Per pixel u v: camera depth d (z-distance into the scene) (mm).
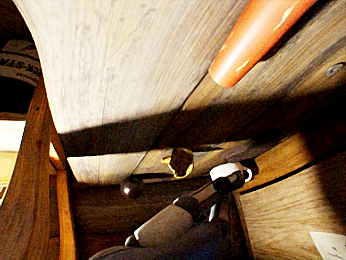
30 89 348
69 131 194
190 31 115
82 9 76
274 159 540
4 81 301
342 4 105
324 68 181
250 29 93
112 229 468
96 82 139
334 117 346
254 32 93
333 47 146
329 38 133
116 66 130
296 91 228
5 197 150
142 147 290
